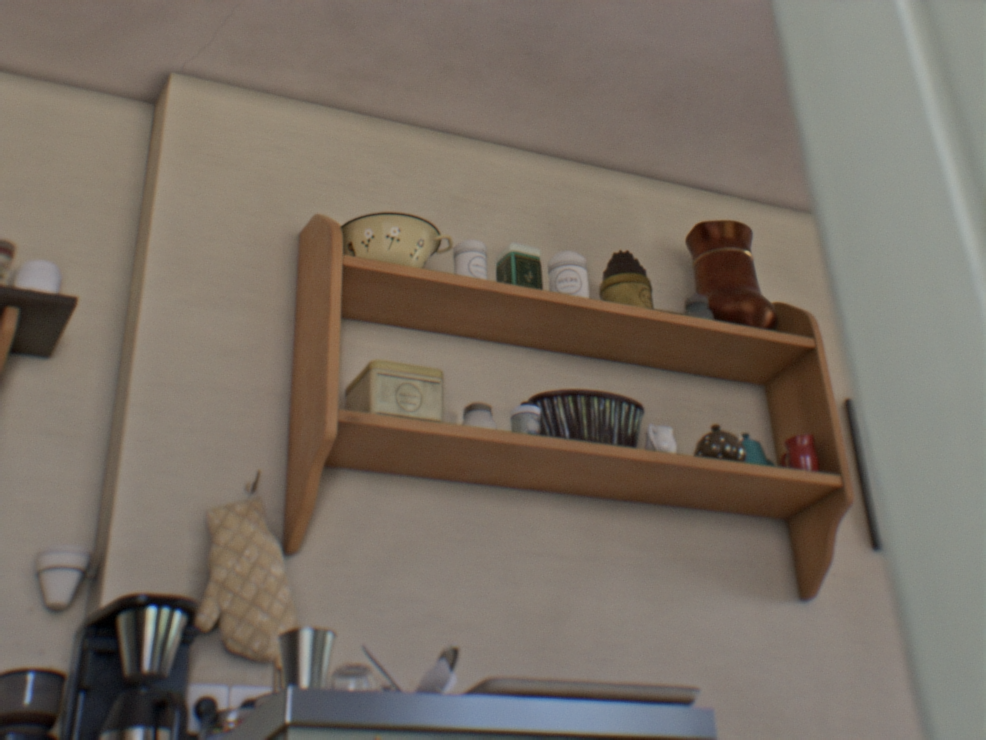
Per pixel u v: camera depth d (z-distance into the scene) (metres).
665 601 3.110
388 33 3.279
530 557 3.022
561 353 3.373
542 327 3.258
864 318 0.349
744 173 3.867
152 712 2.278
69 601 2.612
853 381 0.348
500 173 3.616
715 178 3.876
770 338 3.398
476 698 1.745
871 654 3.276
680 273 3.698
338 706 1.663
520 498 3.095
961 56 0.351
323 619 2.743
